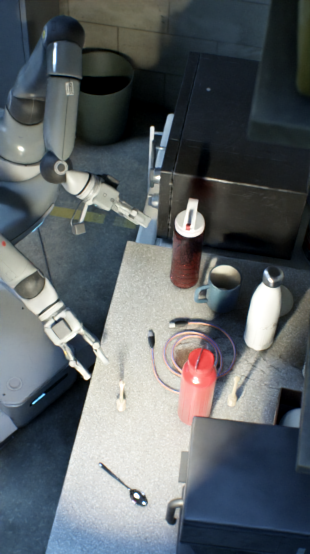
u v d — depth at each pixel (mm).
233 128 2235
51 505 2788
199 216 2041
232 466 1549
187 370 1833
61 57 1903
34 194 2300
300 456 1208
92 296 3279
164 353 2067
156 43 3625
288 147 2202
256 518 1493
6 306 2969
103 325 3204
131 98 3882
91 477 1883
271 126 781
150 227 2387
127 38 3631
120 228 3481
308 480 1538
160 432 1953
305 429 1233
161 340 2098
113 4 3512
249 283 2209
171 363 2061
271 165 2162
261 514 1498
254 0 3383
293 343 2107
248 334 2056
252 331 2034
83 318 3219
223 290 2074
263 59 828
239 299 2178
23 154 2279
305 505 1511
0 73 3333
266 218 2201
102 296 3281
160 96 3844
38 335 2905
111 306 2151
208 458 1556
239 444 1575
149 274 2214
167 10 3489
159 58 3682
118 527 1820
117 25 3589
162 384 2019
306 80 768
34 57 2027
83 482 1876
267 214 2189
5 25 3150
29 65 2071
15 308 2965
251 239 2274
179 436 1949
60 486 2827
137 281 2199
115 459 1910
